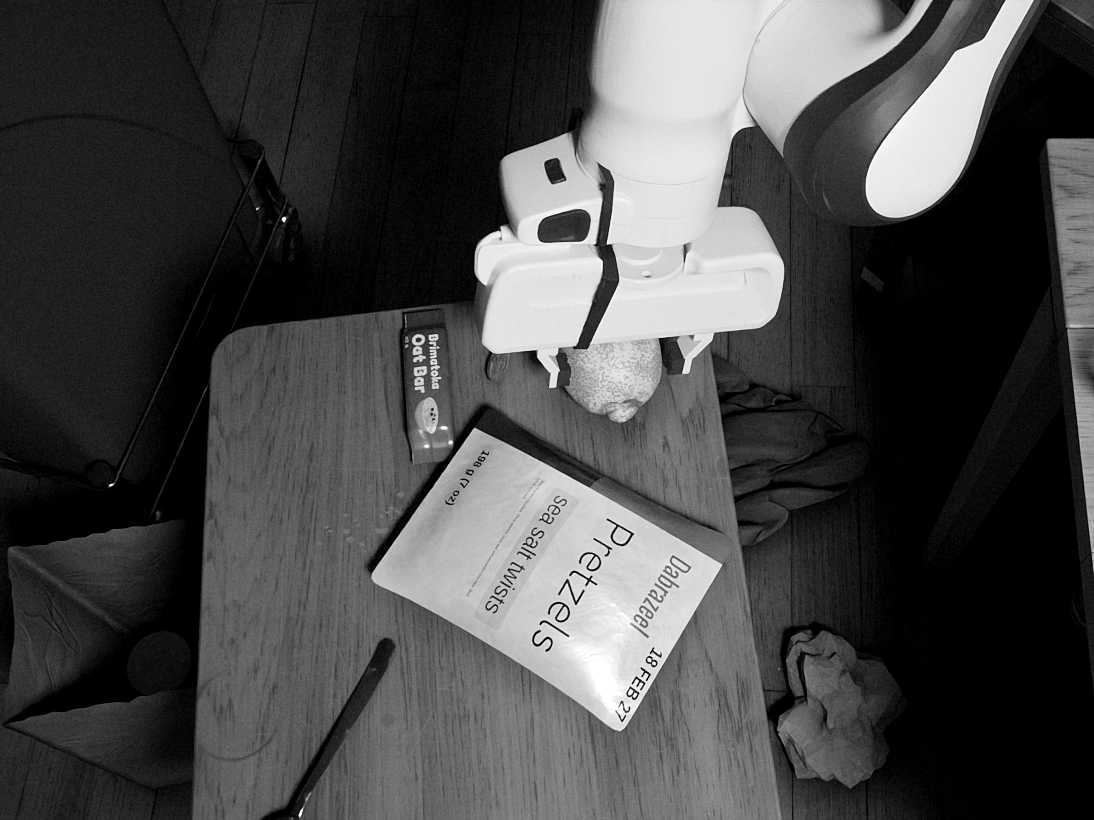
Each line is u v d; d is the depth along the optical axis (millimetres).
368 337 949
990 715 1437
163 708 1220
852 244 1718
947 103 613
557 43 1913
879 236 1522
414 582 830
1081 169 866
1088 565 756
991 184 1405
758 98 681
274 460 911
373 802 802
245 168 1861
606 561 811
